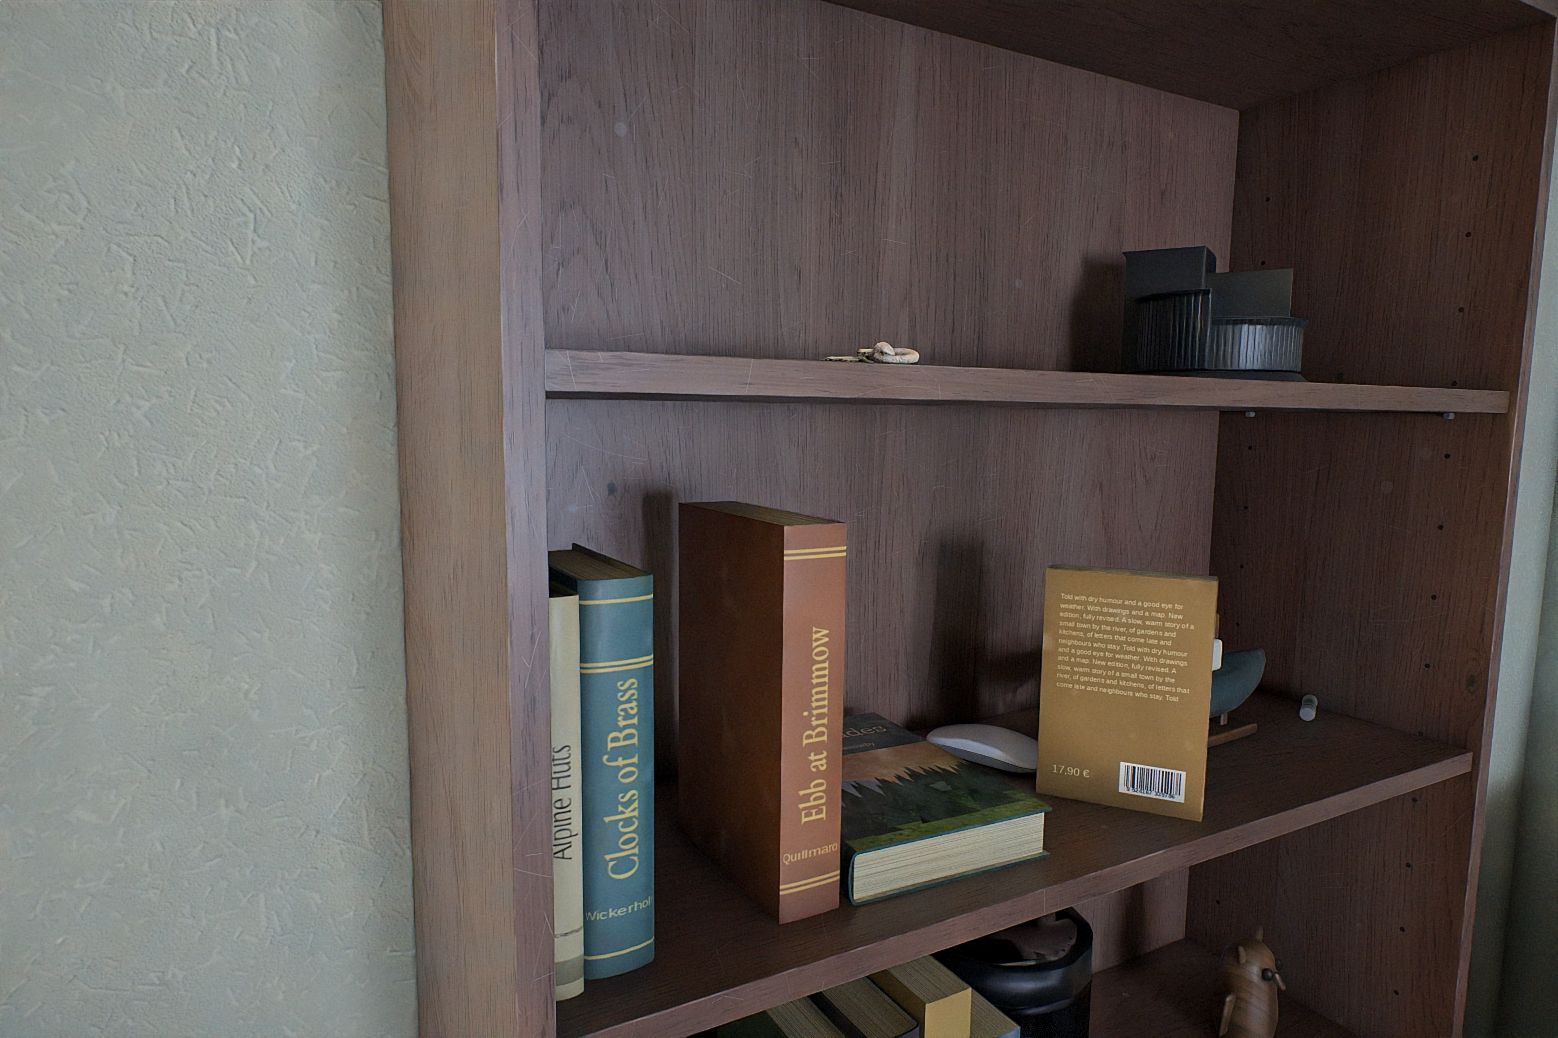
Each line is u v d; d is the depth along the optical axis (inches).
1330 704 37.51
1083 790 28.37
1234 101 38.48
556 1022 17.85
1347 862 37.22
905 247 32.14
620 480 28.04
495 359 15.54
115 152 22.33
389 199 25.32
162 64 22.59
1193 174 38.72
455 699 20.07
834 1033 24.26
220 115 23.26
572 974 18.57
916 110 31.76
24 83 21.39
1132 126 36.74
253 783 25.23
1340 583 36.94
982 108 33.10
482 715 17.76
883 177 31.40
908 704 34.37
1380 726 35.71
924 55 31.67
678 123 27.73
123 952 24.18
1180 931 43.81
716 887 22.98
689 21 27.56
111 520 23.07
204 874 24.90
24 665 22.54
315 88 24.20
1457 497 33.24
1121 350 34.20
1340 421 36.64
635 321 27.74
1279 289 31.96
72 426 22.49
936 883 23.21
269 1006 26.03
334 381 25.14
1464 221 32.64
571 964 18.53
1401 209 34.38
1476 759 33.11
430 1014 25.41
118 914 24.04
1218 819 27.25
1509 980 63.45
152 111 22.59
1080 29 31.51
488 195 15.42
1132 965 41.64
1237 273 32.57
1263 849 40.32
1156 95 37.20
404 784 27.16
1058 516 37.06
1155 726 27.31
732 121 28.55
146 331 23.00
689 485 29.16
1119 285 37.33
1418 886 34.98
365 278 25.24
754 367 17.69
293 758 25.65
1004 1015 26.01
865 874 22.38
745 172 28.94
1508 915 63.32
